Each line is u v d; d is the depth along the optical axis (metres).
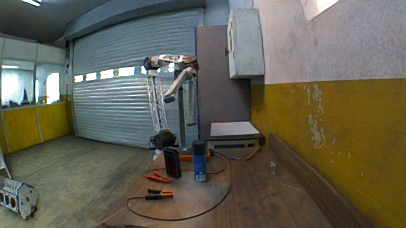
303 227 0.174
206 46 1.256
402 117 0.063
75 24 2.264
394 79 0.083
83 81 2.671
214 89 1.270
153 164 0.550
